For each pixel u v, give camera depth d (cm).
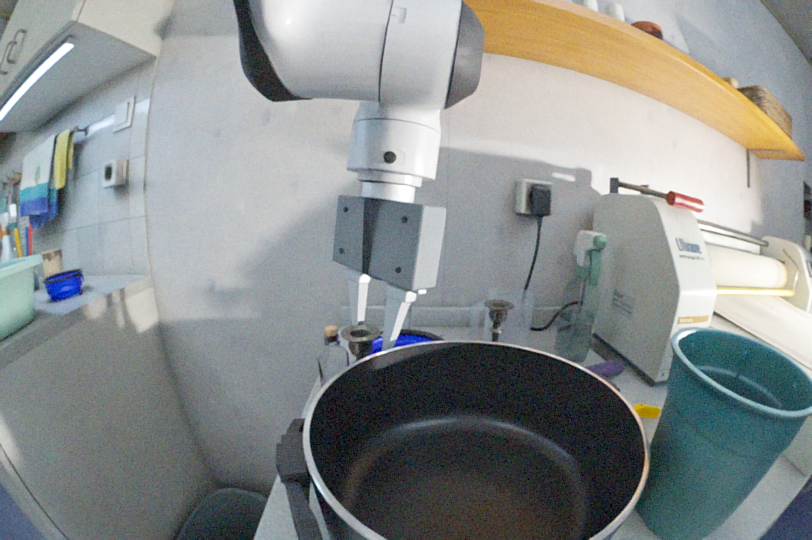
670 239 37.9
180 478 62.4
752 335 31.7
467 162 58.8
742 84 50.4
